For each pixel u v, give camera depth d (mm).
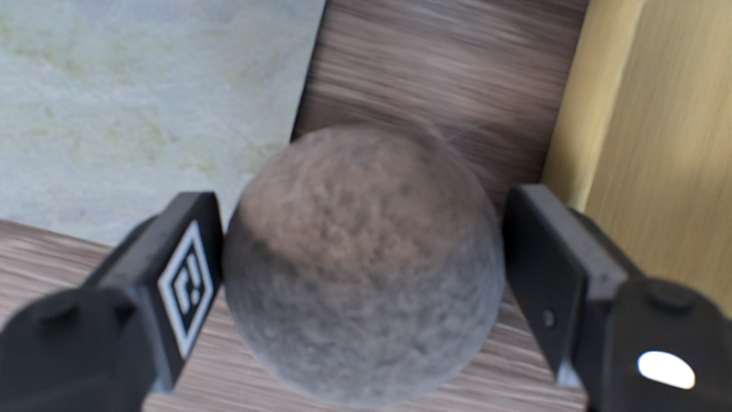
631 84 138
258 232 87
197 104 136
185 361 82
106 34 133
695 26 137
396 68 140
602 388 66
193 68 135
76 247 142
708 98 139
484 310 90
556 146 132
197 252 88
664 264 144
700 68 138
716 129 140
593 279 68
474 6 138
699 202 143
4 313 143
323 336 81
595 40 122
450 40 139
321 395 91
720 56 138
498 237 96
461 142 142
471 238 87
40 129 135
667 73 138
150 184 138
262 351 90
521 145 143
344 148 90
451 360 89
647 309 59
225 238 100
